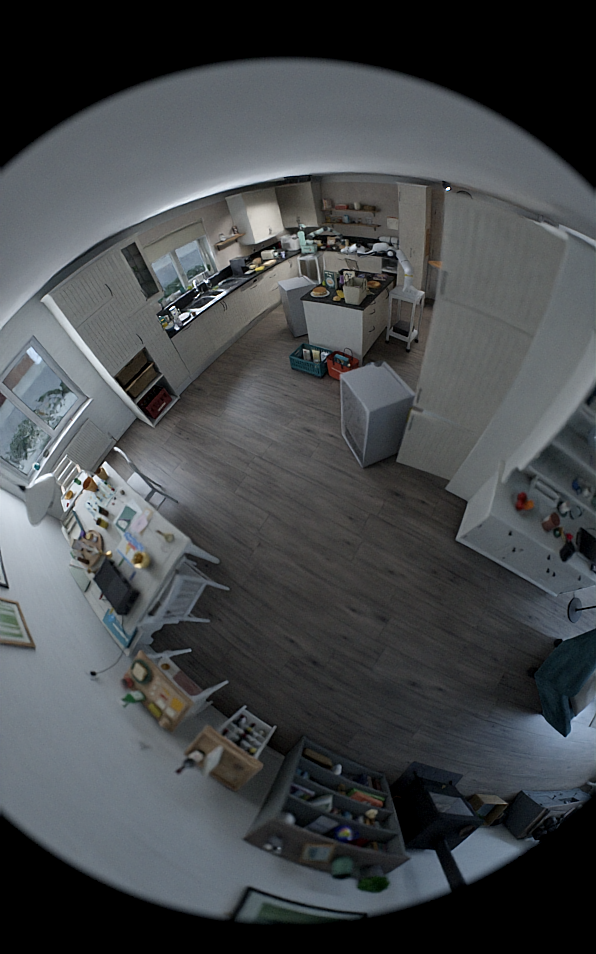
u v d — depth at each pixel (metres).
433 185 1.778
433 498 2.349
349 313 2.619
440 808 0.756
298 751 1.368
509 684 1.402
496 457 1.604
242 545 2.511
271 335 3.941
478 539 1.835
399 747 1.425
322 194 2.914
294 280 3.181
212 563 2.484
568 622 1.421
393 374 1.992
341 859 0.349
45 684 0.805
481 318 0.934
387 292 2.858
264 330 4.057
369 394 1.935
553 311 0.587
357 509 2.456
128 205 0.520
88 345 2.079
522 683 1.353
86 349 2.184
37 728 0.493
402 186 1.876
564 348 0.672
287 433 2.976
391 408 1.918
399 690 1.688
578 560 1.100
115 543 1.898
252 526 2.576
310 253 3.625
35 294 1.445
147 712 1.281
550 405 0.971
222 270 3.466
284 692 1.859
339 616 2.079
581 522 1.195
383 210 2.745
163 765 0.873
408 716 1.555
